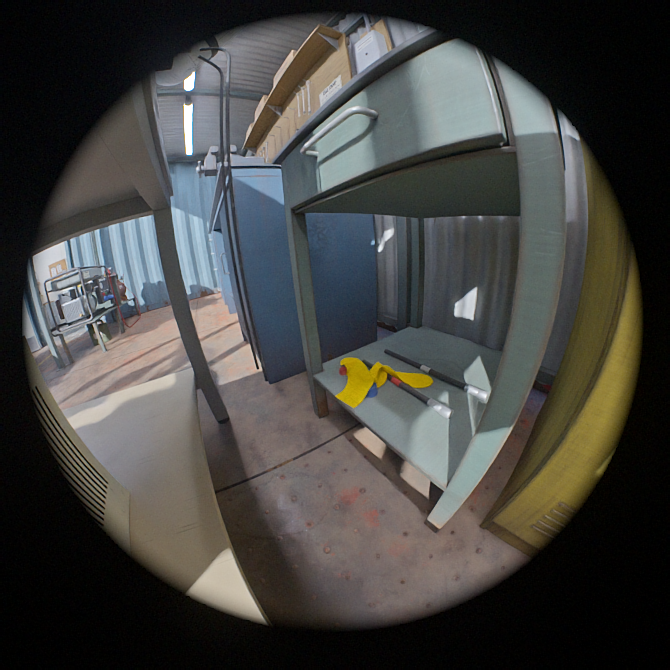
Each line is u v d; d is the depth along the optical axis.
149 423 0.374
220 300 2.764
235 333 1.533
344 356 0.723
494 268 0.643
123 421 0.365
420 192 0.310
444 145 0.149
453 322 0.856
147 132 0.152
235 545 0.300
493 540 0.242
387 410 0.466
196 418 0.407
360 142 0.230
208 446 0.581
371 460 0.528
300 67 0.847
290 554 0.294
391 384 0.556
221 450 0.571
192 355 0.577
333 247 0.906
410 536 0.312
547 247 0.114
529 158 0.098
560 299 0.461
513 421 0.166
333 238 0.894
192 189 2.652
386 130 0.192
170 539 0.157
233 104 1.486
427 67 0.114
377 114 0.190
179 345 1.392
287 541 0.324
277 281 0.811
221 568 0.139
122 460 0.262
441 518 0.282
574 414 0.150
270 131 1.608
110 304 1.740
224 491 0.436
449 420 0.405
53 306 2.660
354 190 0.299
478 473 0.210
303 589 0.219
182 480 0.257
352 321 1.078
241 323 1.231
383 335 1.295
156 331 1.760
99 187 0.237
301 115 1.141
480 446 0.205
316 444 0.600
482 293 0.702
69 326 1.079
